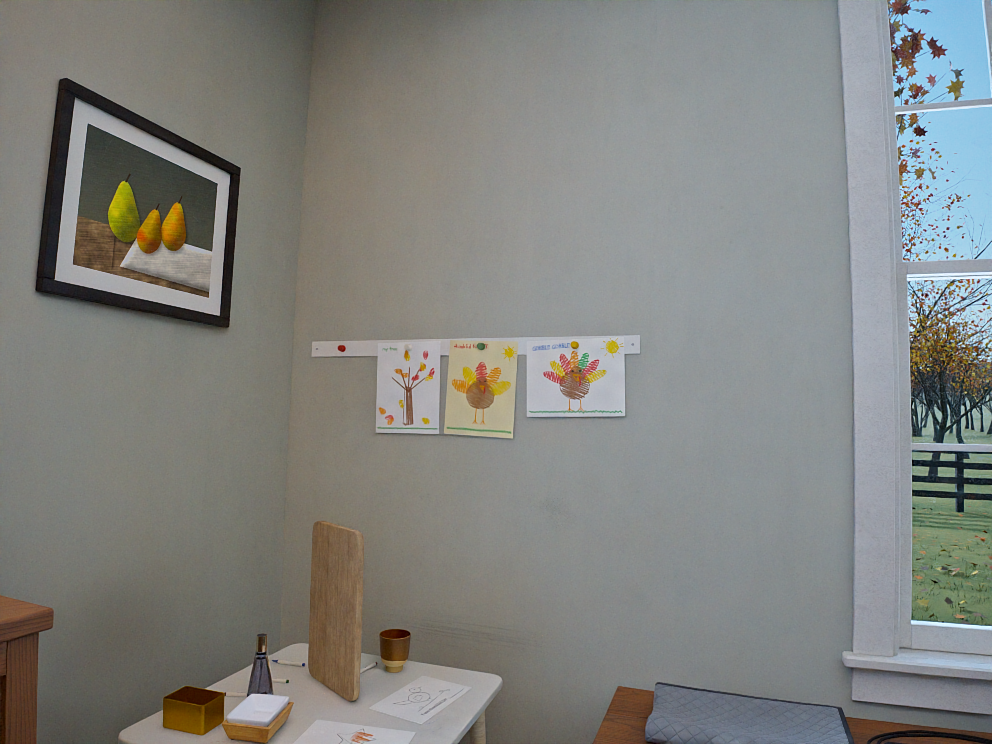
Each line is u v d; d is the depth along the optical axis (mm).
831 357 1573
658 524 1681
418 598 1894
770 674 1556
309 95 2193
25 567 1277
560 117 1871
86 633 1404
